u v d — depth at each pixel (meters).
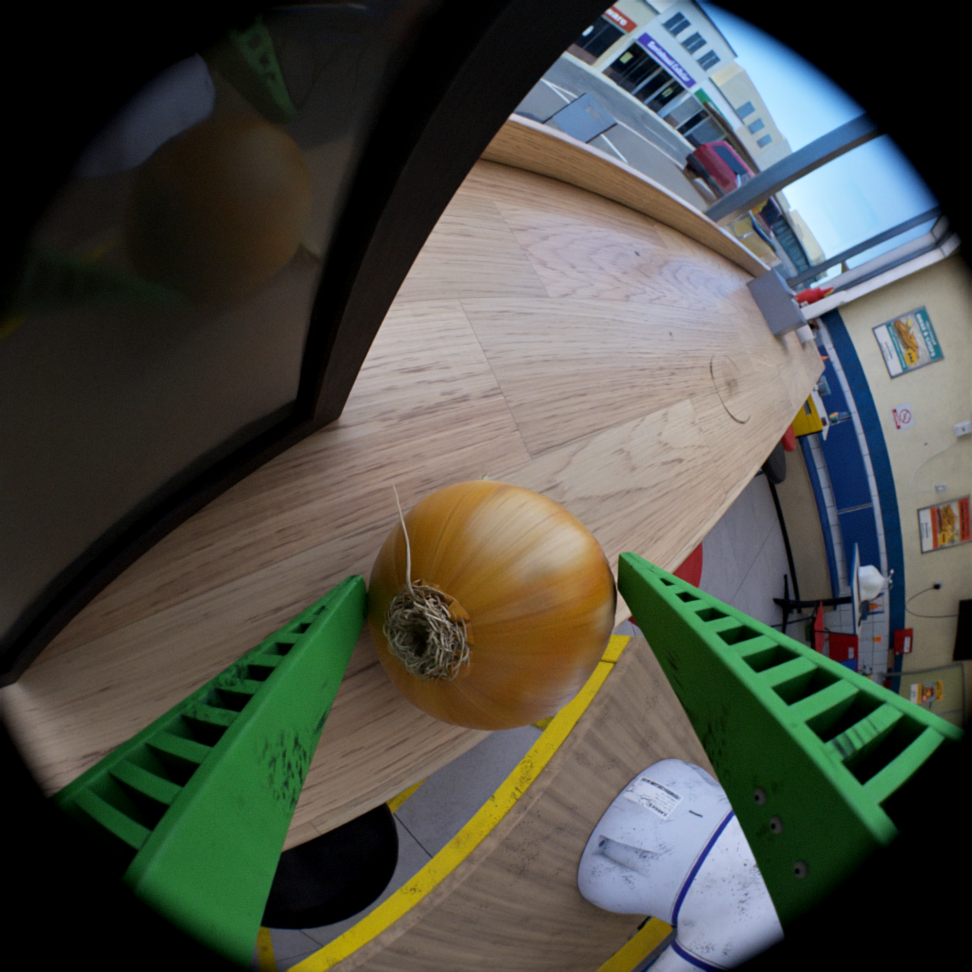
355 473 0.132
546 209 0.245
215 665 0.093
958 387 1.261
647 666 0.330
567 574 0.081
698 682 0.054
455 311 0.172
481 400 0.168
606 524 0.191
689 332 0.318
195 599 0.095
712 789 0.252
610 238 0.287
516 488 0.099
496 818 0.241
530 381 0.186
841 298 0.712
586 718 0.291
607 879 0.210
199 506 0.098
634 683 0.317
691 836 0.202
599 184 0.291
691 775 0.276
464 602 0.077
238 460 0.099
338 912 0.246
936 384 1.459
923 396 1.607
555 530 0.087
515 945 0.182
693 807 0.233
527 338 0.193
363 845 0.300
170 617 0.089
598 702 0.299
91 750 0.057
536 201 0.242
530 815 0.233
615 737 0.292
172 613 0.089
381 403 0.143
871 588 1.817
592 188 0.296
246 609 0.103
